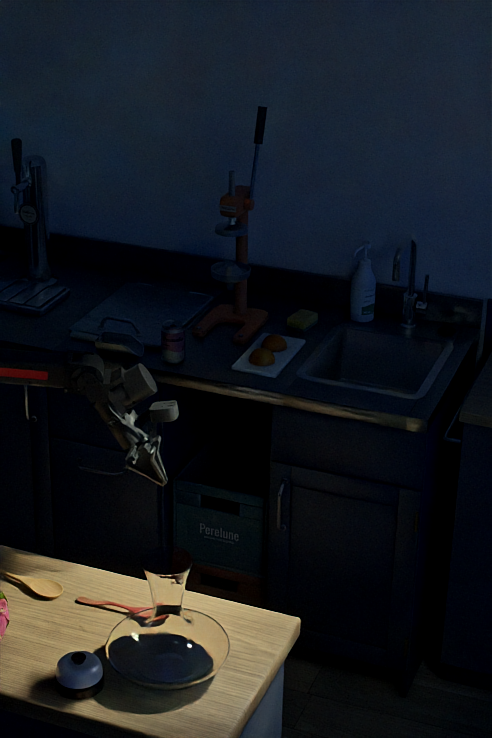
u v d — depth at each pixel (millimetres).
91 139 4284
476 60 3746
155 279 4346
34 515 4155
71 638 2437
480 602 3783
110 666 2367
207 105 4094
